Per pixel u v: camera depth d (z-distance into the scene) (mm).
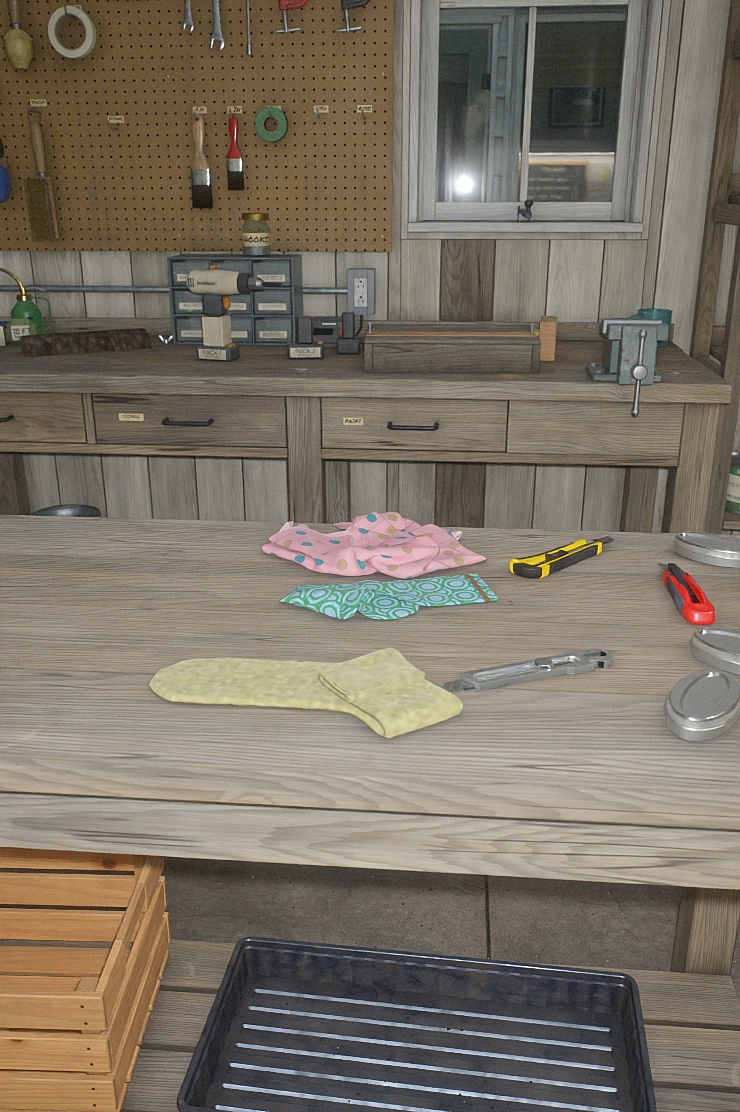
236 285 2160
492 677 864
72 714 810
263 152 2462
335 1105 1161
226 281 2163
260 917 1773
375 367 2098
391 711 778
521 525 2780
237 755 751
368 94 2393
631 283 2519
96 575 1102
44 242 2592
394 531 1216
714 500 2317
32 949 1385
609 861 790
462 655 912
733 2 2230
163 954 1344
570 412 2034
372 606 1012
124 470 2829
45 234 2523
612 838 781
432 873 1888
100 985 1078
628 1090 1176
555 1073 1199
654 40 2318
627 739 772
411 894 1832
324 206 2495
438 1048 1236
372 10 2327
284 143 2450
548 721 798
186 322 2590
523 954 1688
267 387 2053
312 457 2117
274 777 737
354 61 2370
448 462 2733
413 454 2096
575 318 2563
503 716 806
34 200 2481
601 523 2756
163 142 2475
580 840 785
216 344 2227
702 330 2485
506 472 2728
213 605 1022
